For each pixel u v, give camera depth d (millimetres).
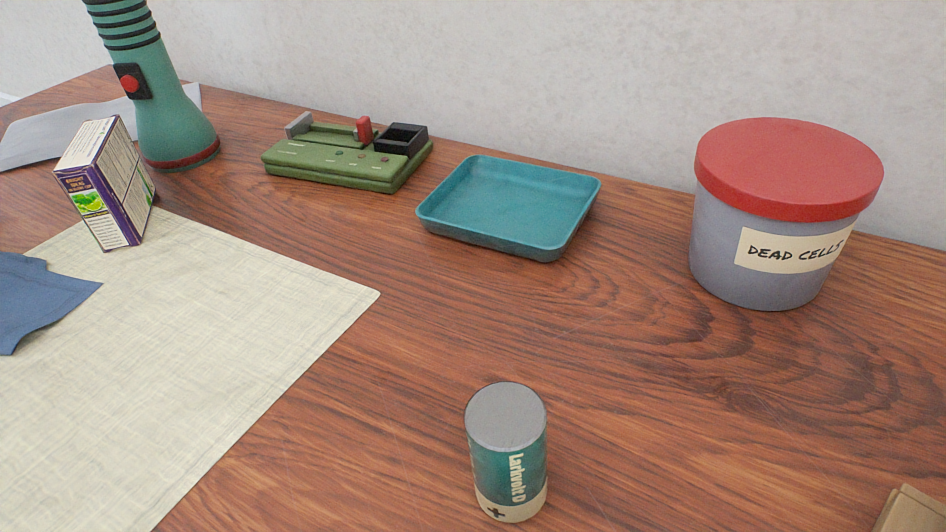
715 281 353
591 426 296
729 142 338
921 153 370
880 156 383
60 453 305
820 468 270
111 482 289
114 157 432
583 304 363
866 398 298
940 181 374
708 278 357
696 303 357
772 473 270
